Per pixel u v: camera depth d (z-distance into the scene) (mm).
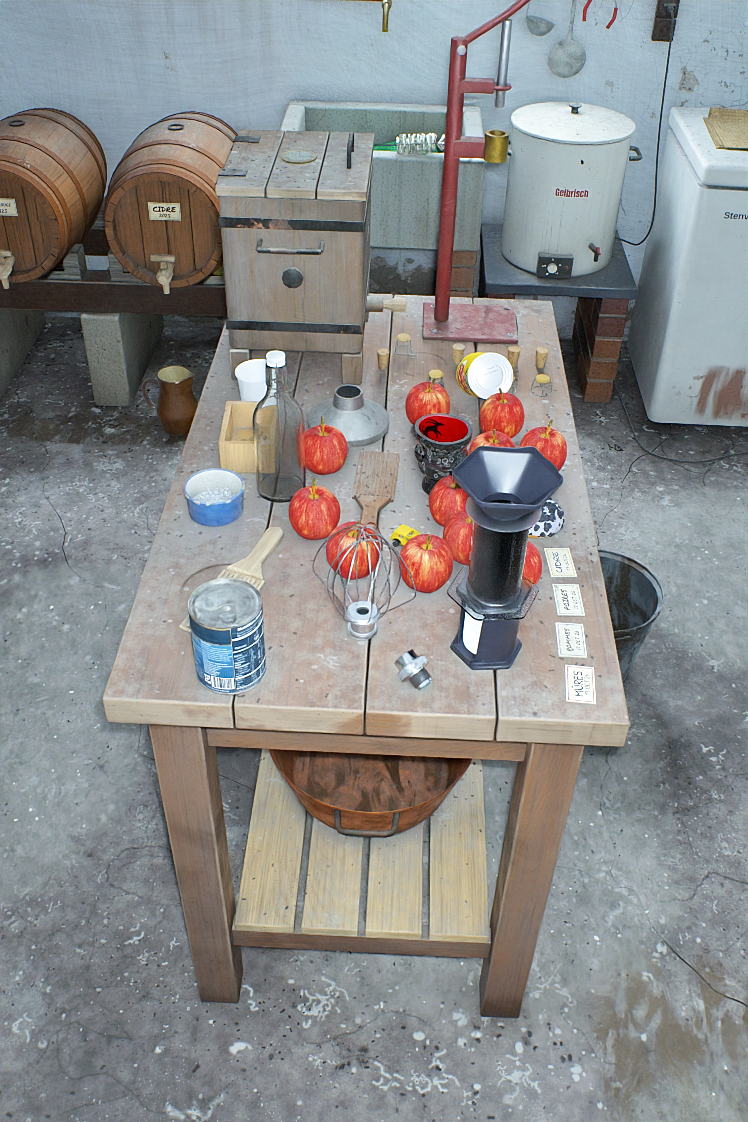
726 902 2025
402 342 1954
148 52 3179
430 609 1397
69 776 2225
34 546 2803
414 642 1348
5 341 3368
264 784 1924
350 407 1687
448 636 1358
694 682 2473
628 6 3037
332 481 1613
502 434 1595
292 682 1290
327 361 1894
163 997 1854
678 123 3032
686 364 3126
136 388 3390
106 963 1901
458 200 2935
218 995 1828
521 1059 1783
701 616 2649
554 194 3008
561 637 1358
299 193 1609
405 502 1576
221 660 1234
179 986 1871
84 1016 1823
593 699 1276
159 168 2828
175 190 2878
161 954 1918
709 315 3019
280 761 1868
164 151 2887
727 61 3121
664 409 3231
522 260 3183
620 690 1292
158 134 2973
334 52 3157
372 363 1892
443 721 1262
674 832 2148
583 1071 1769
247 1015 1833
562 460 1604
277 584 1428
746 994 1879
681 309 3012
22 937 1936
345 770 1949
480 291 3521
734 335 3057
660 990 1884
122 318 3181
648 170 3346
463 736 1278
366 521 1521
